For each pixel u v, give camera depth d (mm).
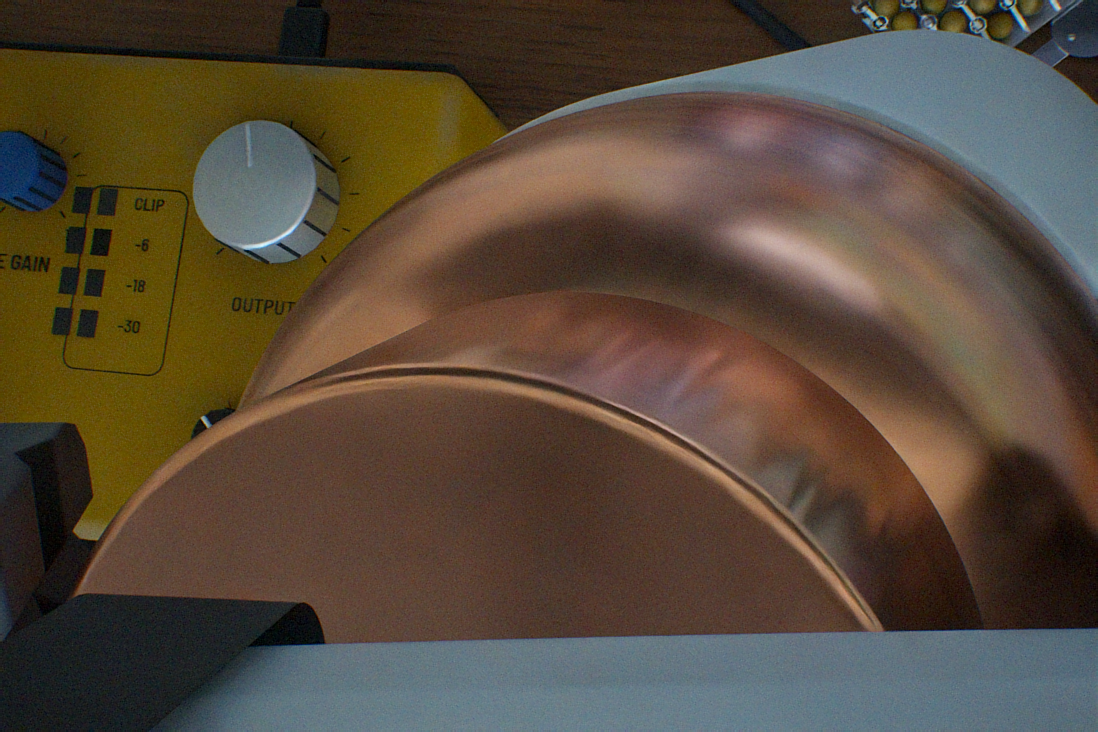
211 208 446
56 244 474
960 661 60
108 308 468
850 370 110
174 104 473
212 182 447
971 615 106
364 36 521
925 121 146
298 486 93
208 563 96
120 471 459
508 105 506
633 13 502
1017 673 59
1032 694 57
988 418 112
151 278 466
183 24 536
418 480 91
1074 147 199
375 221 132
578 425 88
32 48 491
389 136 457
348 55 521
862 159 126
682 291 112
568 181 120
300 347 124
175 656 60
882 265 115
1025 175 151
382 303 120
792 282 112
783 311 111
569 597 90
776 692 58
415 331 106
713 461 87
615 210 116
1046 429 114
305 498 93
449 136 454
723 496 87
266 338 455
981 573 110
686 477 87
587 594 90
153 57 482
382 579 93
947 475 110
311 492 93
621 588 89
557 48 506
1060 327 123
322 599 94
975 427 111
